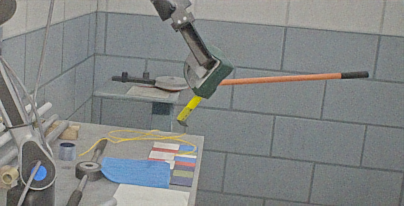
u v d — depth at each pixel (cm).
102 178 130.5
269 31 275.2
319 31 270.7
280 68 277.7
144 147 154.7
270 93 280.7
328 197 284.7
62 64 236.3
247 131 286.5
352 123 275.8
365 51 268.3
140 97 226.5
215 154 291.9
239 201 294.2
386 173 276.9
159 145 156.2
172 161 143.9
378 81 269.7
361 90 271.9
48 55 215.8
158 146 155.3
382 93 270.3
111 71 294.3
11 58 177.4
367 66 269.4
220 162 292.2
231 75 282.9
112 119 299.1
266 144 285.9
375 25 265.1
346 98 274.0
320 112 277.8
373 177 278.5
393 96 269.5
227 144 289.7
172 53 286.5
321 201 285.8
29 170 93.3
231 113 286.4
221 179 293.8
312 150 281.8
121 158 144.8
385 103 270.8
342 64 271.4
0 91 91.6
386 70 267.9
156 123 243.4
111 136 161.8
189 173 136.1
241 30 277.7
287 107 280.3
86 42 274.3
